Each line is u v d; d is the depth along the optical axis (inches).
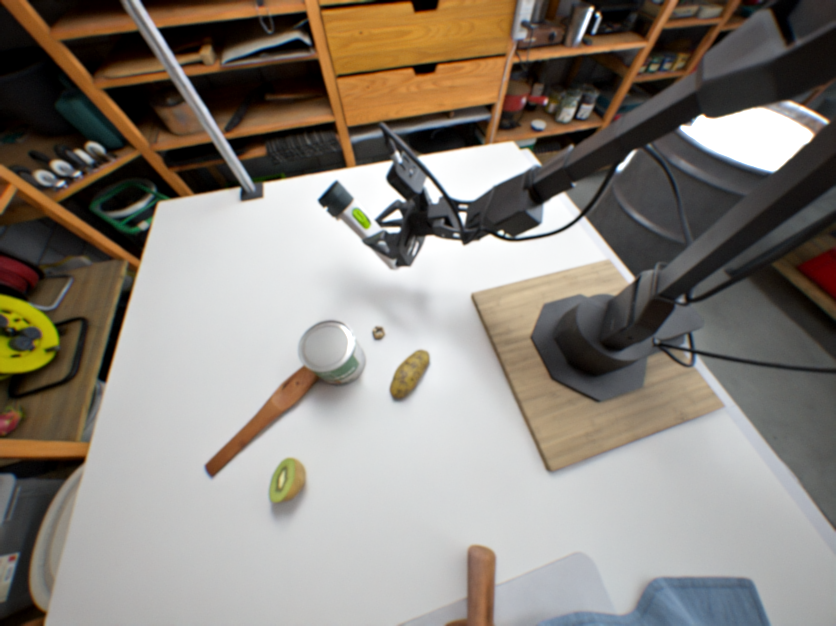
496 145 33.04
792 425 49.11
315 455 16.61
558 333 18.71
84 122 38.00
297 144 47.96
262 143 49.97
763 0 63.55
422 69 58.45
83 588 13.52
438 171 30.46
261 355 19.76
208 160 46.57
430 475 16.11
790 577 13.78
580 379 17.88
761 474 16.09
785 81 5.63
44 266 43.50
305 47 40.33
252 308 21.70
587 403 17.47
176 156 47.47
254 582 13.74
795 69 5.45
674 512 15.20
